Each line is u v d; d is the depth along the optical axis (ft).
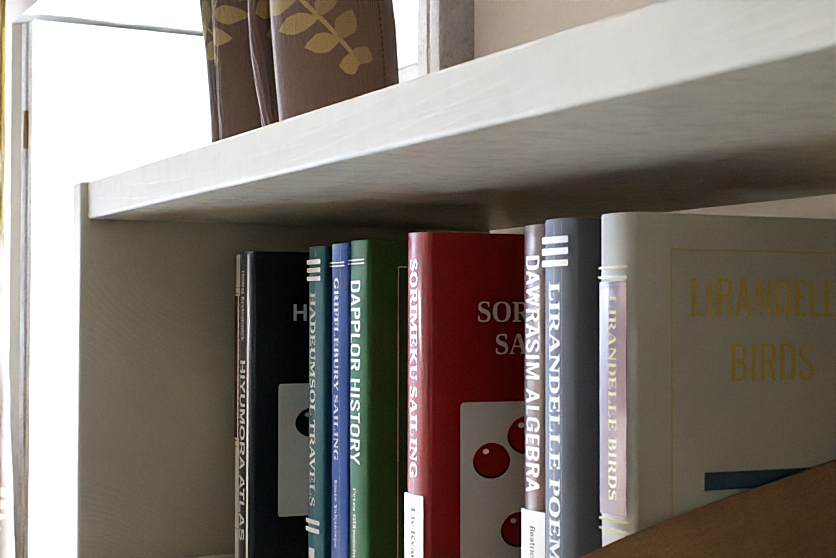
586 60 1.367
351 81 3.428
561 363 1.897
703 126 1.527
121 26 8.396
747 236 1.853
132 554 2.982
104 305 2.970
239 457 2.864
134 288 2.996
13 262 8.291
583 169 1.965
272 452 2.837
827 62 1.148
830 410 1.902
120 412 2.978
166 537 3.012
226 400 3.072
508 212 2.756
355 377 2.435
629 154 1.786
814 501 1.864
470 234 2.225
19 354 8.294
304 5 3.453
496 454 2.234
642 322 1.785
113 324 2.976
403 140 1.702
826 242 1.906
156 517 3.005
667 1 1.259
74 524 2.959
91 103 8.144
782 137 1.619
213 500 3.056
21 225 8.096
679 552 1.769
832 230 1.910
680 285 1.809
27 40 8.083
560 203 2.540
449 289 2.208
